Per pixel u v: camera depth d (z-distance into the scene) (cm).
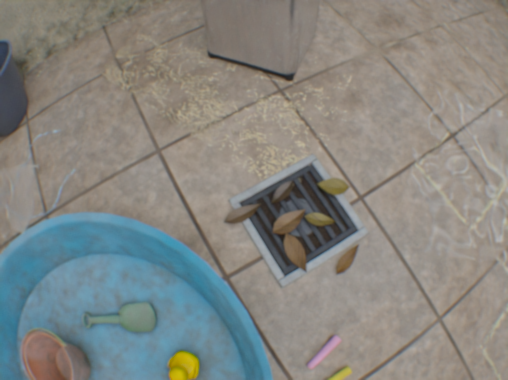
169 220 92.0
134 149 100.6
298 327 80.9
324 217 90.9
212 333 79.8
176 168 97.9
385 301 82.9
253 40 97.9
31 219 91.3
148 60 114.8
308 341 79.4
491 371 71.3
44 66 116.9
